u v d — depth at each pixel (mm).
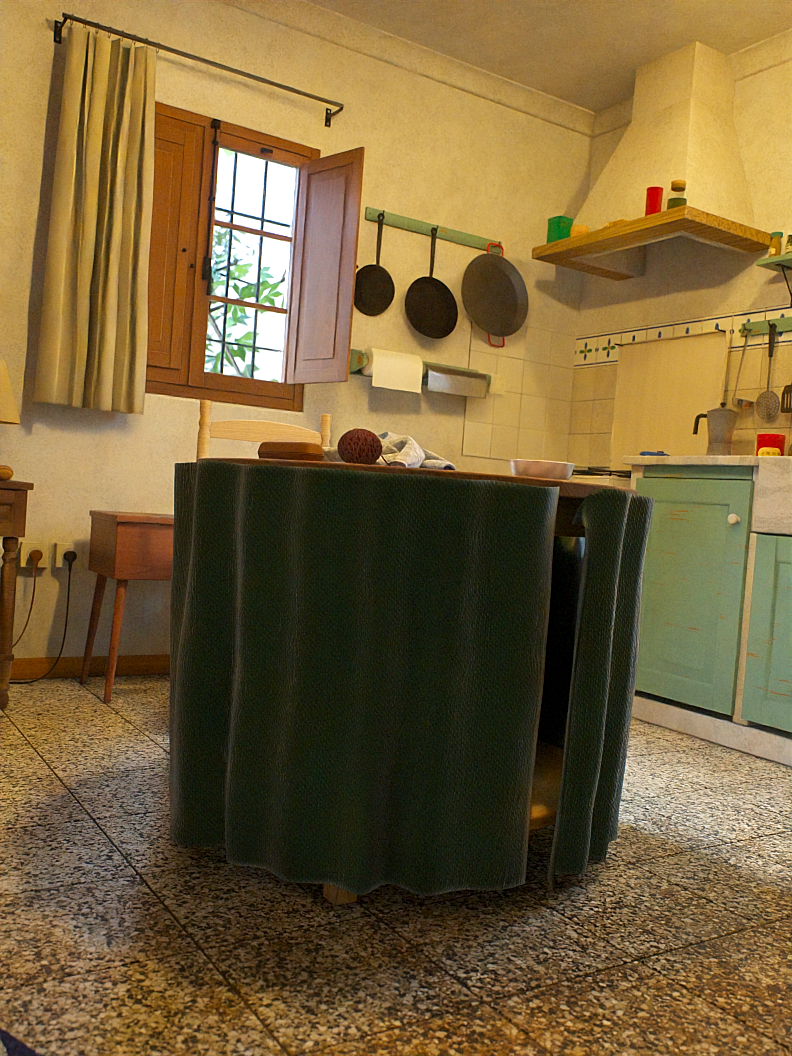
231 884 1689
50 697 3012
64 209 3094
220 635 1713
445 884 1607
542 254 3947
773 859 2021
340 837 1589
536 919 1637
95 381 3245
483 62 3956
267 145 3597
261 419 3656
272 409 3681
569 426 4491
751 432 3637
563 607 2354
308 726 1595
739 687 2977
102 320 3244
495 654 1611
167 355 3427
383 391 3939
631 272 4114
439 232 4013
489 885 1635
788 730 2803
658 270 4083
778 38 3569
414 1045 1230
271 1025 1252
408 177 3934
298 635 1601
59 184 3094
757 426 3615
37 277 3187
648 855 1990
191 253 3464
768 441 3435
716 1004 1392
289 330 3693
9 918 1498
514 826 1638
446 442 4127
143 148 3258
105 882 1659
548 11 3516
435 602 1574
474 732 1609
